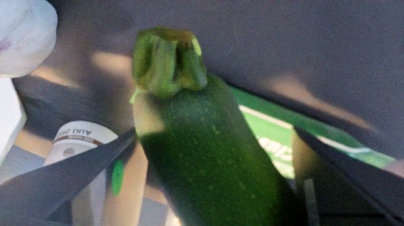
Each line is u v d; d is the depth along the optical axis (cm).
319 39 13.8
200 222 10.0
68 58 19.7
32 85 22.3
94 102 21.2
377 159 15.2
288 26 14.0
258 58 15.4
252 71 16.0
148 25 16.6
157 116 10.1
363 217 6.2
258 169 9.6
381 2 12.1
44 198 7.2
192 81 9.8
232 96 10.3
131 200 10.8
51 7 16.4
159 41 10.0
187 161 9.7
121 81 19.4
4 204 7.0
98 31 17.8
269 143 15.6
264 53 15.2
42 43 15.8
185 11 15.4
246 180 9.5
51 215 6.6
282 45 14.6
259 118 15.3
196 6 15.1
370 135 15.7
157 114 10.1
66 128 22.7
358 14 12.6
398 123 14.8
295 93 15.8
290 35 14.2
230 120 9.6
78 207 7.4
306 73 15.0
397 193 6.1
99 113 21.7
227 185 9.5
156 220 28.0
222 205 9.5
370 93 14.4
